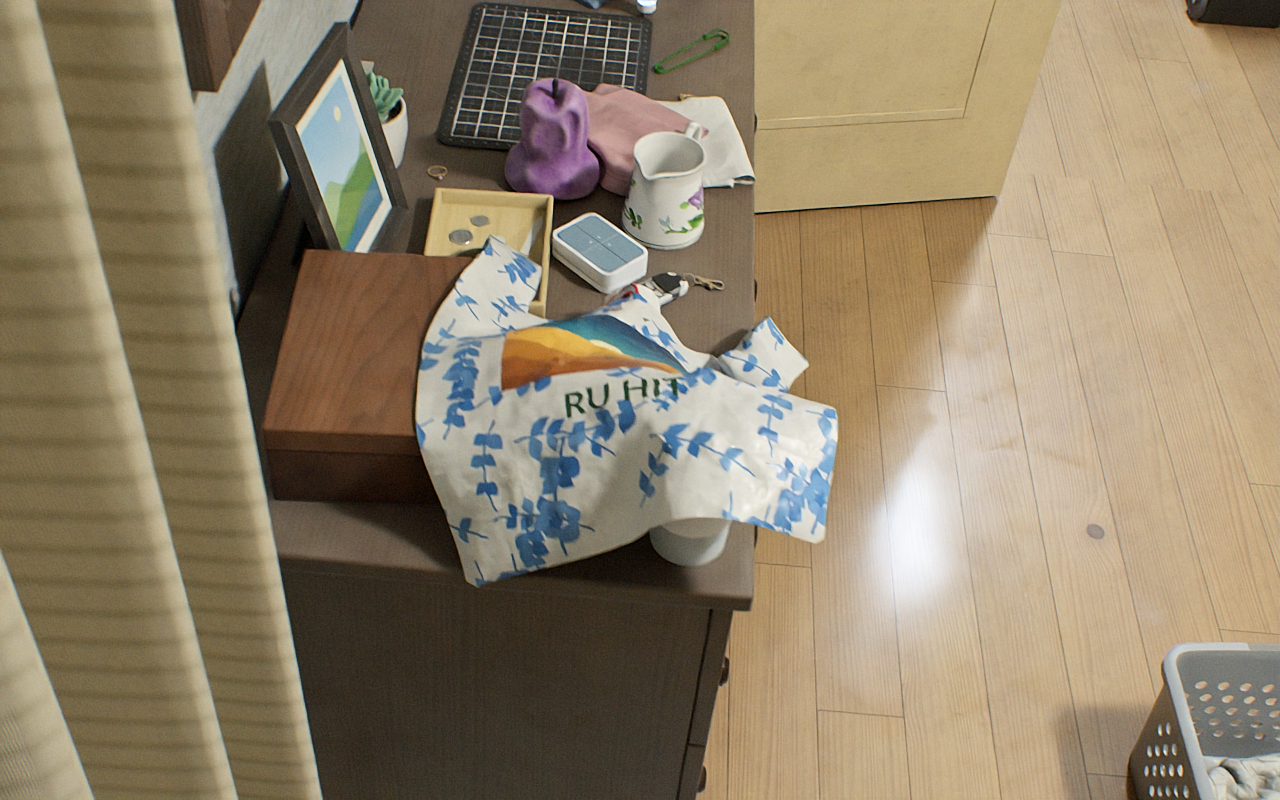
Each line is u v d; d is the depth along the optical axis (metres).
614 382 1.066
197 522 0.663
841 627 2.109
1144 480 2.371
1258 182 3.016
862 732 1.984
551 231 1.412
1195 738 1.743
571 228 1.379
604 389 1.064
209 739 0.659
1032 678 2.071
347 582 1.146
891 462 2.355
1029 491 2.333
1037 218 2.864
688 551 1.112
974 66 2.635
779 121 2.629
